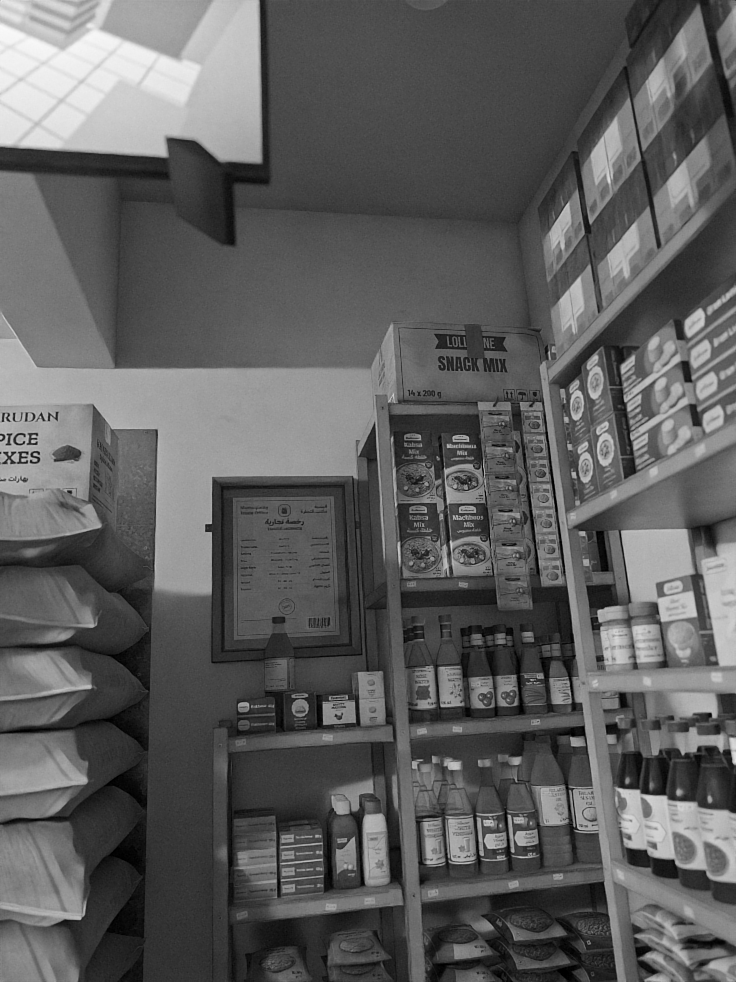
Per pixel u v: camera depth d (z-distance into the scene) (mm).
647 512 1301
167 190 2229
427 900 1525
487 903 1893
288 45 1750
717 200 956
